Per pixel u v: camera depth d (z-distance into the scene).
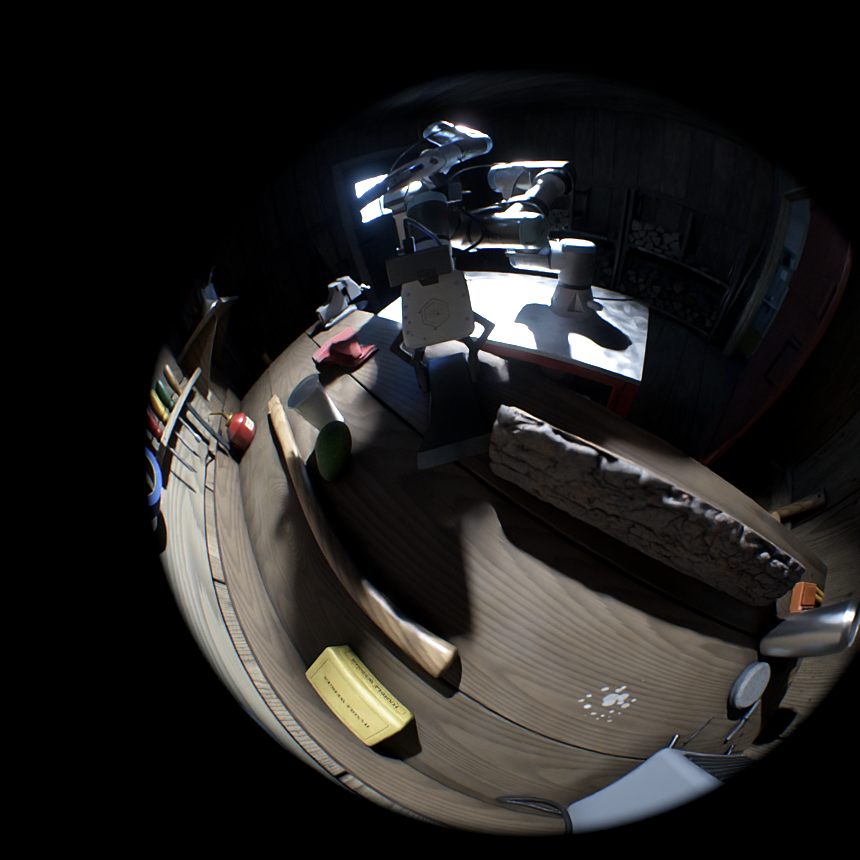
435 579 0.220
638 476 0.189
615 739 0.111
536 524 0.252
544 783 0.070
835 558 0.155
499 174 0.249
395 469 0.286
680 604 0.200
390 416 0.331
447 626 0.195
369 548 0.232
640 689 0.149
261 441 0.320
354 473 0.283
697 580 0.208
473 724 0.131
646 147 0.715
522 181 0.258
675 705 0.126
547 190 0.235
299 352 0.498
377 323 0.501
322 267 1.158
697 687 0.133
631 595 0.209
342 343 0.419
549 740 0.120
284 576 0.192
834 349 0.261
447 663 0.155
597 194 1.575
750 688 0.091
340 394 0.367
